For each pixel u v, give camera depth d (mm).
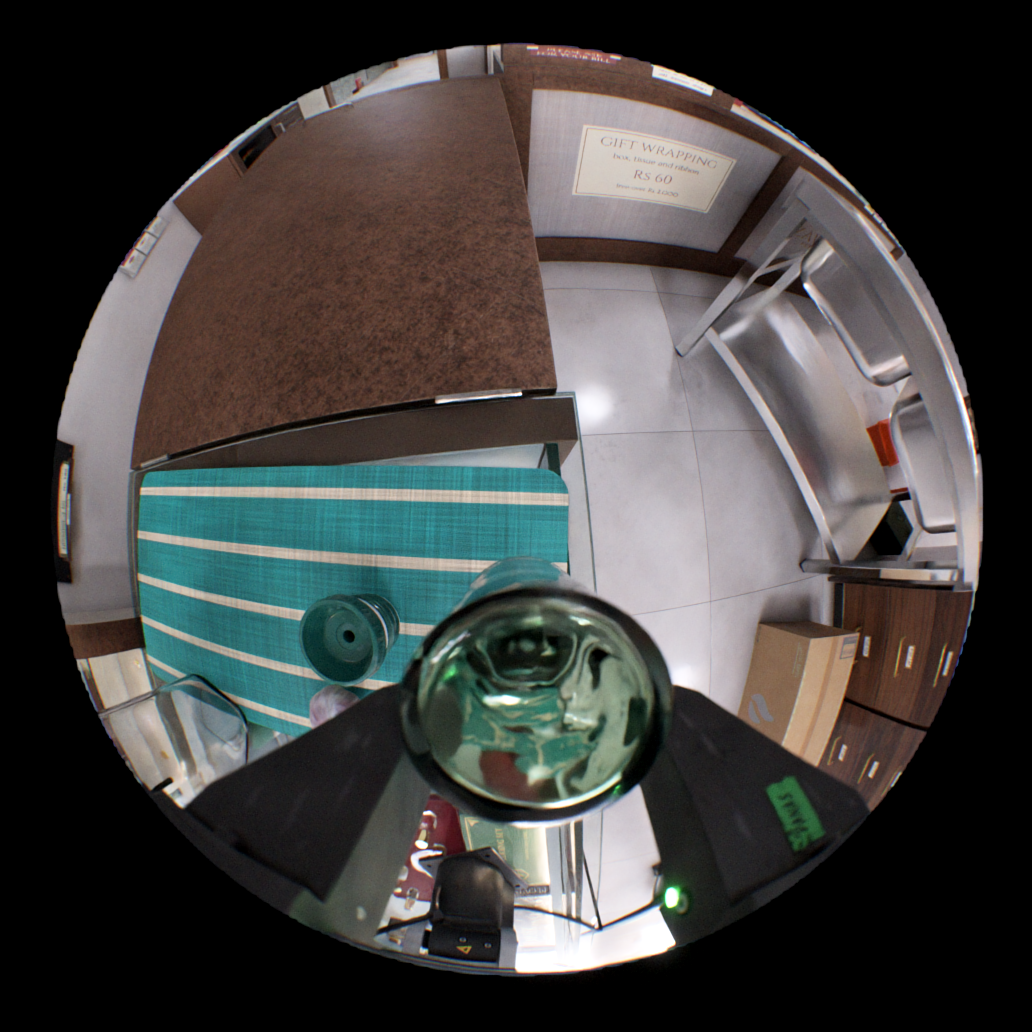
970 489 257
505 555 279
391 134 332
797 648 883
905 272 999
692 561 1149
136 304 634
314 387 292
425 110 341
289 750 55
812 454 930
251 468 283
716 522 1161
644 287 1235
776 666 964
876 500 923
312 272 304
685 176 723
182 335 299
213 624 270
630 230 1032
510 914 196
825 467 928
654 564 1147
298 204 316
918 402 442
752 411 1197
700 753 57
